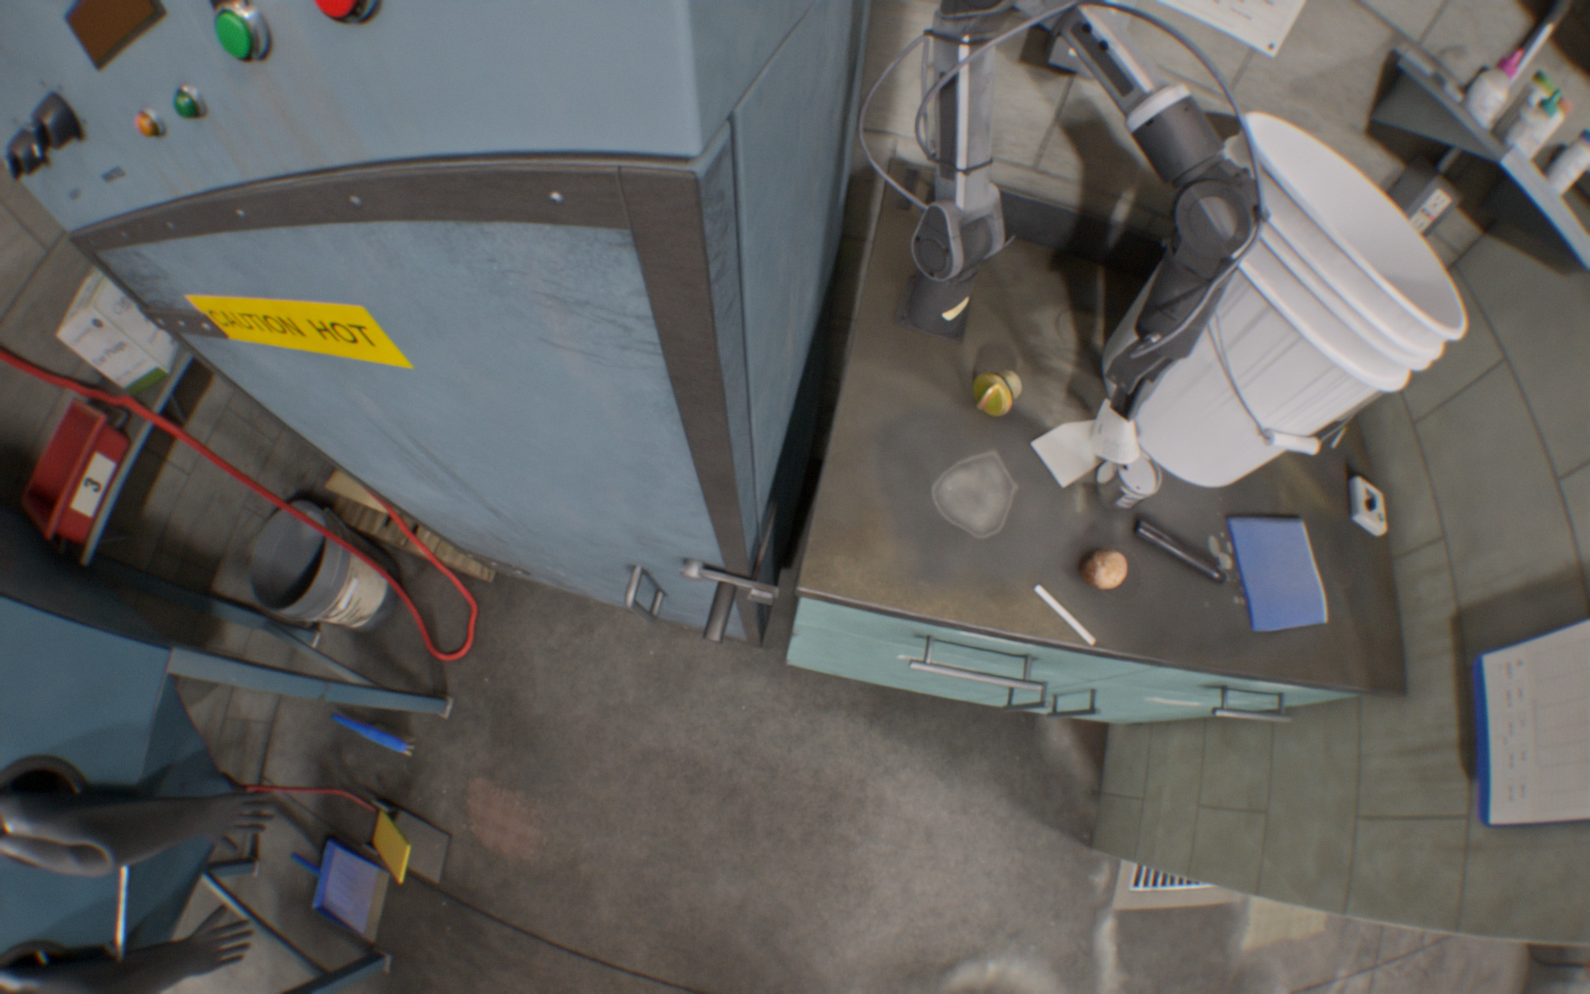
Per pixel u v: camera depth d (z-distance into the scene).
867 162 0.697
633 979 0.985
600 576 0.890
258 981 0.792
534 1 0.106
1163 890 1.059
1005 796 1.195
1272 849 0.590
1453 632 0.386
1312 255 0.287
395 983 0.896
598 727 1.253
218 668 0.550
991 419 0.589
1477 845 0.240
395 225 0.201
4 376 0.338
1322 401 0.365
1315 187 0.389
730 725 1.269
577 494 0.503
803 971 1.011
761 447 0.460
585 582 1.000
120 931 0.247
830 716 1.283
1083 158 0.587
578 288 0.226
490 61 0.125
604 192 0.169
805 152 0.328
